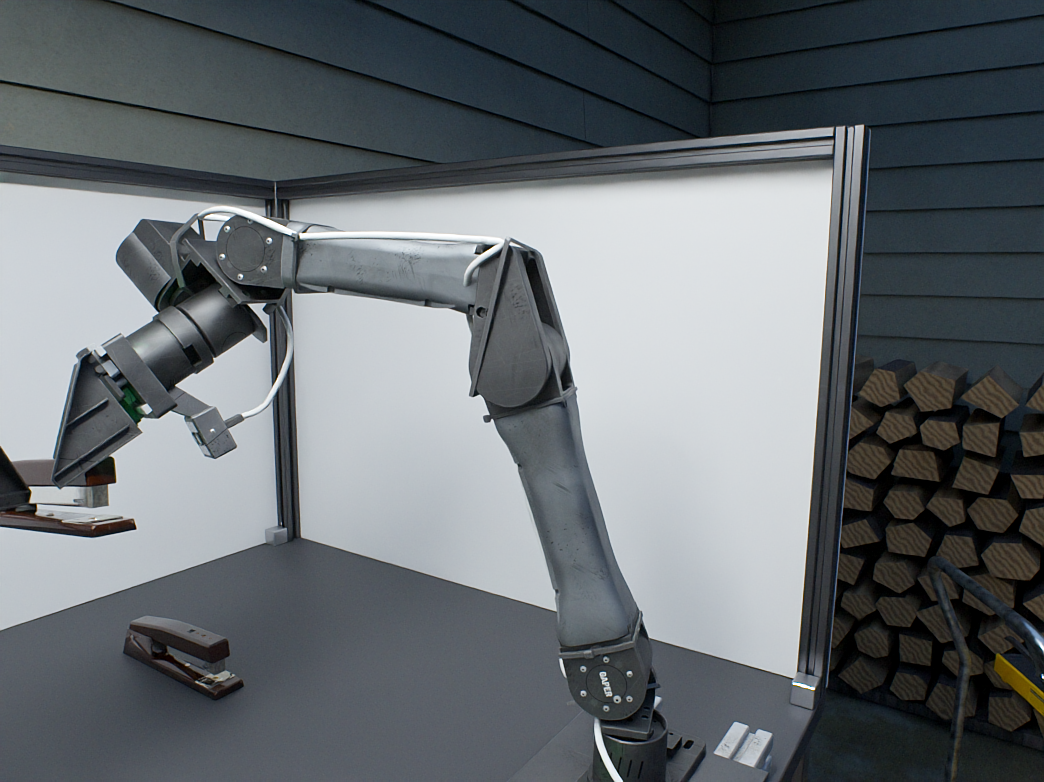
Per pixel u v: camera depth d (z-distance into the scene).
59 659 0.927
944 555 2.233
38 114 1.083
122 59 1.168
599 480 1.025
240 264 0.630
